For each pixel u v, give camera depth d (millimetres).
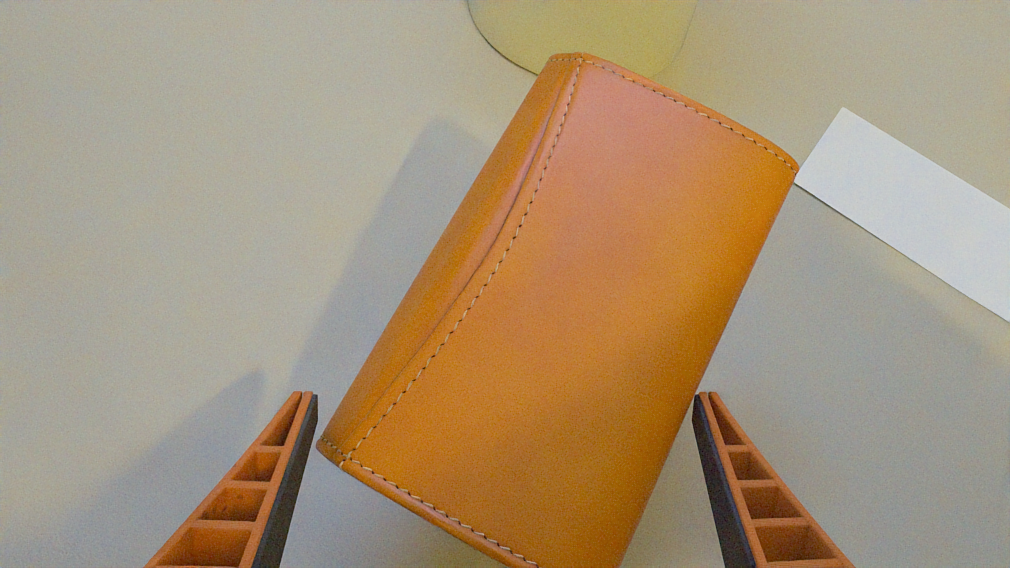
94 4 345
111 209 283
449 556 235
